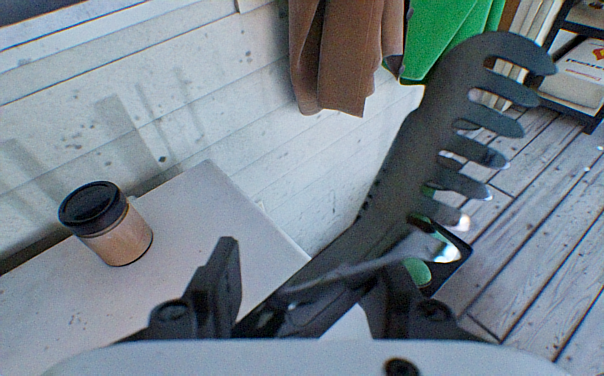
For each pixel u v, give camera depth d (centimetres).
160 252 44.7
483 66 10.7
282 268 41.7
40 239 53.5
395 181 11.0
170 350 5.9
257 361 5.7
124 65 47.0
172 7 46.8
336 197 113.2
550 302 118.4
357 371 5.4
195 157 64.5
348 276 11.0
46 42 39.9
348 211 125.9
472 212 145.8
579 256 128.6
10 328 39.5
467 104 10.7
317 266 11.3
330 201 112.0
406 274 11.8
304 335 11.2
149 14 45.4
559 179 153.6
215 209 48.8
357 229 11.1
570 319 114.2
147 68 49.1
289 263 42.1
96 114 47.8
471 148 10.7
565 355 107.3
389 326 10.2
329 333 36.2
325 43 52.9
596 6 156.2
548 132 174.2
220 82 57.8
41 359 36.9
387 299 9.8
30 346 37.9
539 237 135.3
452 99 10.8
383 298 10.2
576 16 154.2
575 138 169.8
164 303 9.5
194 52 52.3
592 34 148.2
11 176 45.0
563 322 113.8
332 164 98.5
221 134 64.5
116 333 38.1
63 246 46.7
